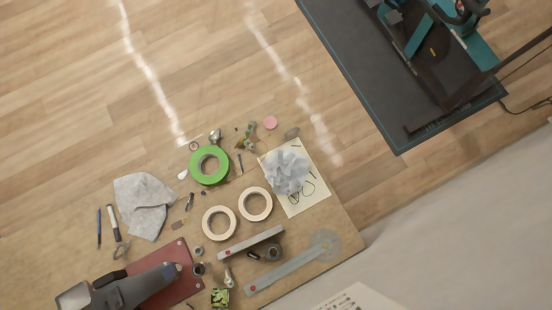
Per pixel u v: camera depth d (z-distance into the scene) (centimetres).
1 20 246.8
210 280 113.7
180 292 111.7
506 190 80.4
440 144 209.9
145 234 117.6
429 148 209.6
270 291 112.0
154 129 220.1
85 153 217.9
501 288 33.8
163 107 223.8
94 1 247.7
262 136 125.8
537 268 33.8
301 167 119.0
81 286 114.5
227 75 227.9
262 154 124.1
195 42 235.3
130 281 103.4
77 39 240.0
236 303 111.5
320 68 226.4
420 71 213.7
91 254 117.4
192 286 112.1
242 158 124.0
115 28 241.0
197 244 116.8
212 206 120.0
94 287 104.4
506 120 212.1
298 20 236.4
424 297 42.8
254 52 231.4
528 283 31.9
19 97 230.2
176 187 122.2
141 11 243.7
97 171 214.5
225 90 225.1
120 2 246.5
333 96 220.9
